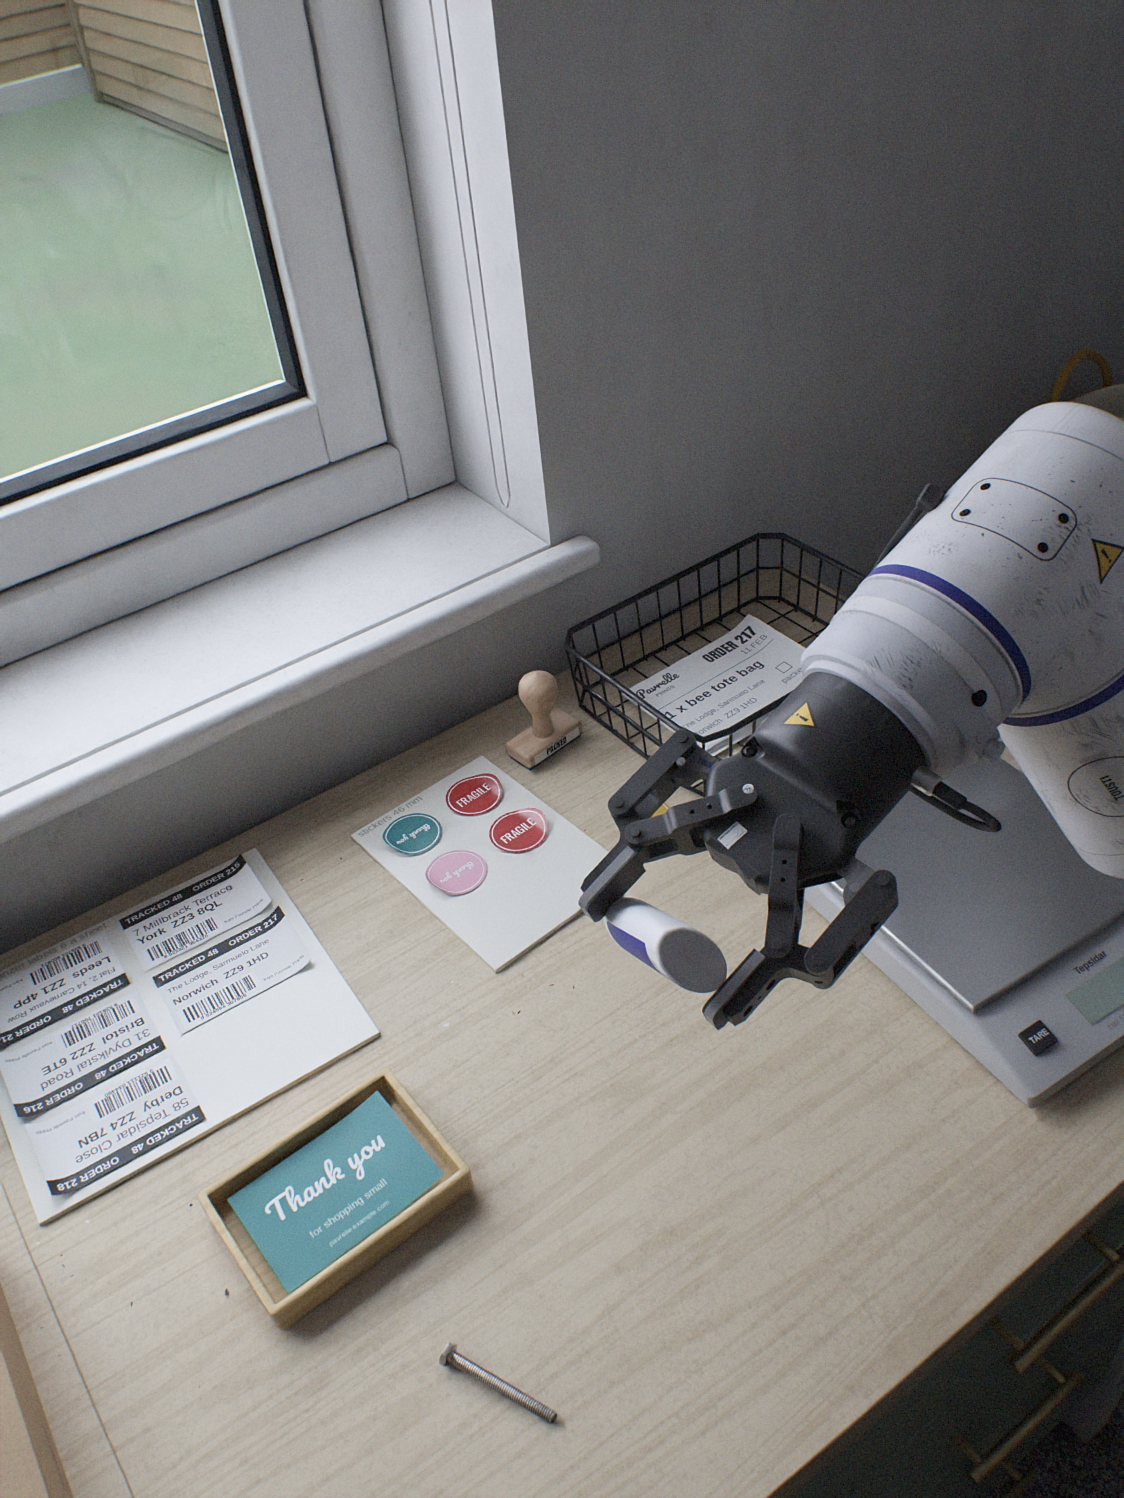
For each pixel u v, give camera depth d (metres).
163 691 0.943
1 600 0.966
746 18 0.917
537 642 1.105
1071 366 1.276
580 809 0.973
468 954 0.871
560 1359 0.654
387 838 0.957
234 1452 0.629
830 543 1.284
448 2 0.838
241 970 0.872
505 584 1.017
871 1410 0.622
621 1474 0.607
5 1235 0.735
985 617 0.592
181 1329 0.683
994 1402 0.973
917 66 1.037
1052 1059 0.742
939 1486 1.023
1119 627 0.624
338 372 1.047
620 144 0.908
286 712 0.981
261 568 1.068
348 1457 0.624
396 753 1.071
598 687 1.090
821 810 0.599
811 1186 0.717
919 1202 0.703
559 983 0.844
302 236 0.972
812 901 0.863
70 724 0.922
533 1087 0.783
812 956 0.562
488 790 0.992
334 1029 0.827
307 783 1.029
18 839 0.896
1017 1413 1.063
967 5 1.036
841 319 1.132
